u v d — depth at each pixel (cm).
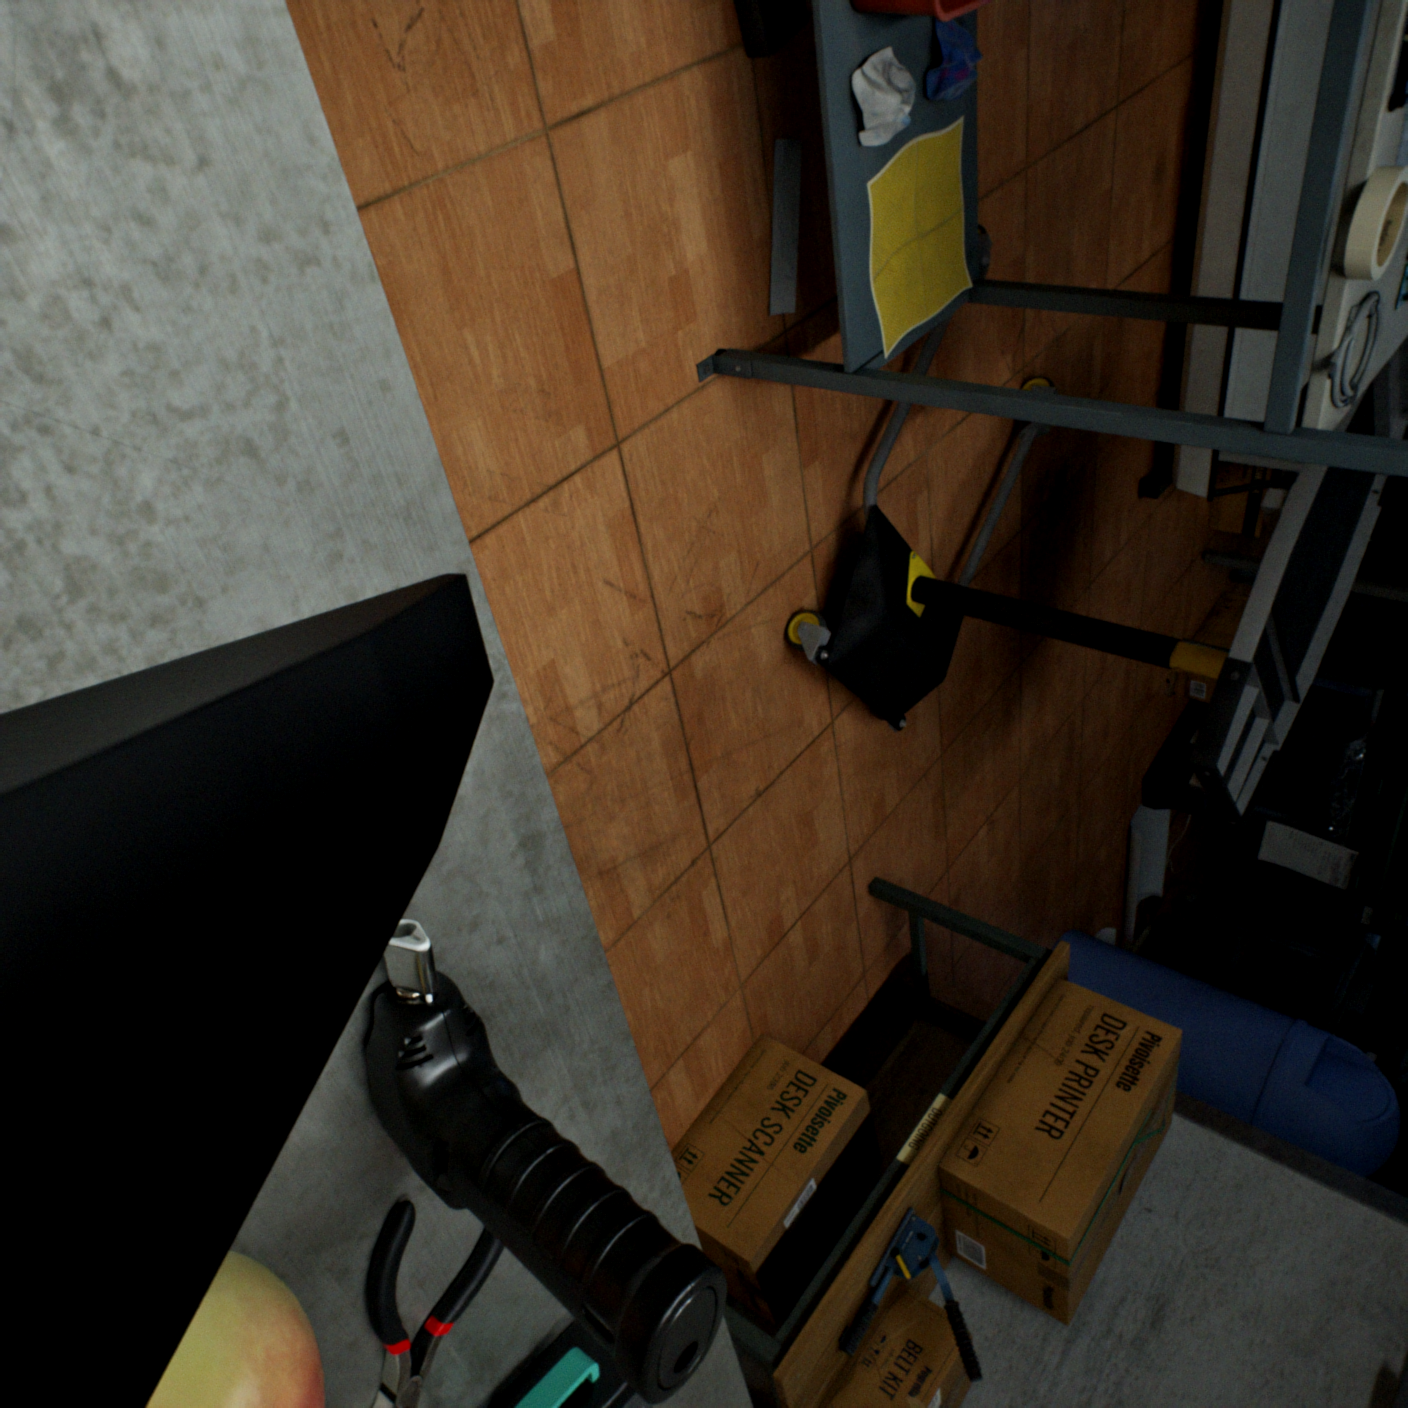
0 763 5.2
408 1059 38.0
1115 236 272.8
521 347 146.3
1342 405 132.8
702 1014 230.0
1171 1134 262.4
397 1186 43.2
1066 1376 228.6
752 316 179.5
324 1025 7.2
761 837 227.8
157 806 5.7
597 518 165.8
